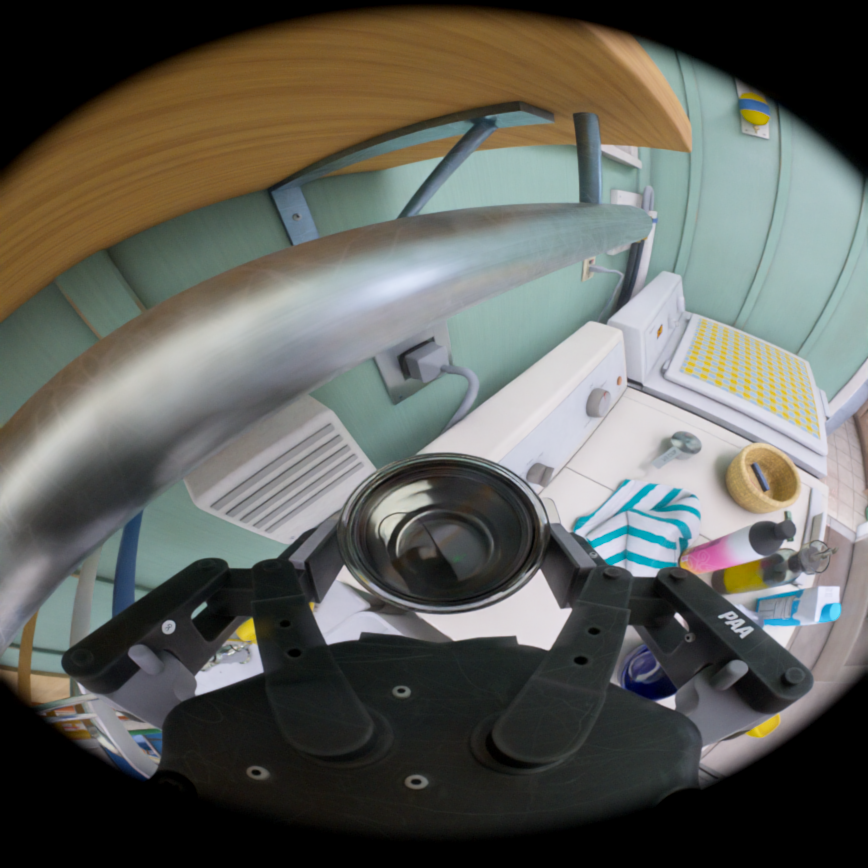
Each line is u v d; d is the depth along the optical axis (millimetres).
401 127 64
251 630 324
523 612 335
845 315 375
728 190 405
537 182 303
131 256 113
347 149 85
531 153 254
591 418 510
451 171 85
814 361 586
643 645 226
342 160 98
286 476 224
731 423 489
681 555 331
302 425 218
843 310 372
